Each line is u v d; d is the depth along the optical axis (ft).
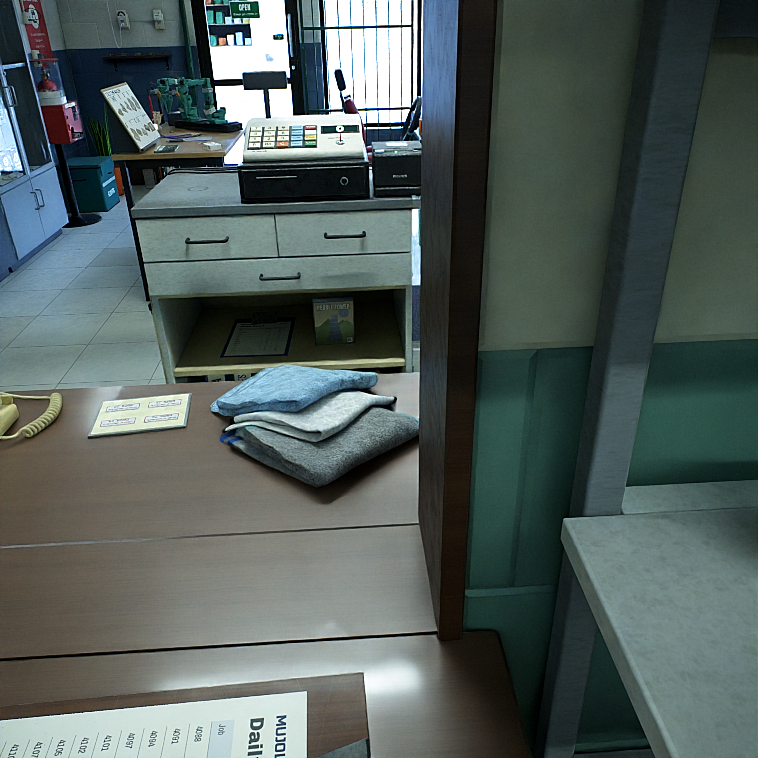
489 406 1.375
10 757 1.399
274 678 1.567
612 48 1.066
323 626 1.698
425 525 1.844
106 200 18.183
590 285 1.259
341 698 1.504
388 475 2.253
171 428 2.535
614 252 1.151
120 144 11.083
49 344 10.709
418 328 7.273
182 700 1.509
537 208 1.183
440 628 1.626
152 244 6.177
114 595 1.806
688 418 1.416
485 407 1.375
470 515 1.513
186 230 6.133
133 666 1.605
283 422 2.345
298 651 1.633
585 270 1.244
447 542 1.490
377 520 2.052
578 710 1.680
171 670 1.593
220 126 12.869
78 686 1.560
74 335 10.998
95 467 2.331
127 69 19.575
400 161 6.009
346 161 5.969
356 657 1.614
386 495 2.158
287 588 1.815
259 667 1.595
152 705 1.500
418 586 1.810
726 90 1.107
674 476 1.489
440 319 1.348
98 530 2.040
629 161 1.074
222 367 7.000
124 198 19.586
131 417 2.601
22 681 1.575
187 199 6.293
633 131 1.055
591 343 1.324
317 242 6.257
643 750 1.936
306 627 1.697
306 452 2.235
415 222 16.585
